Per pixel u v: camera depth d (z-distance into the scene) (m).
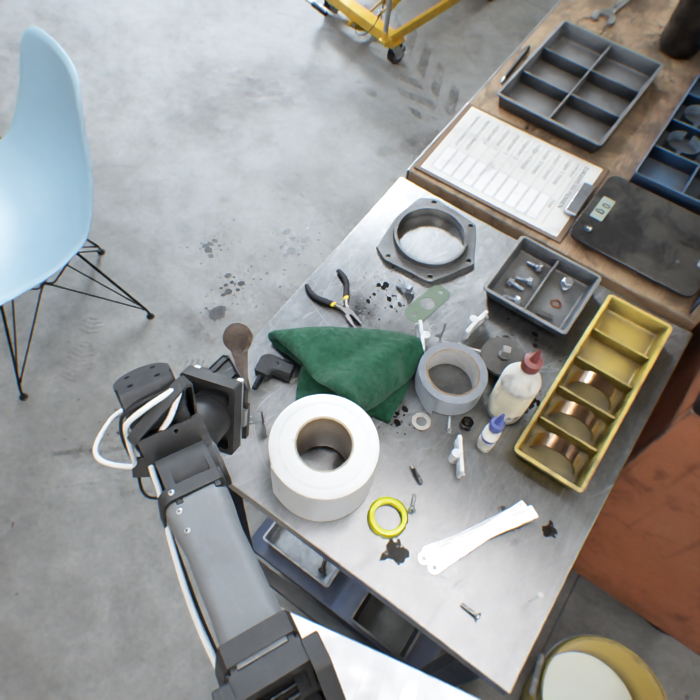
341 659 0.904
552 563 0.966
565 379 1.113
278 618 0.524
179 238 2.345
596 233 1.247
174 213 2.398
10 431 1.963
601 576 1.664
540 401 1.093
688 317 1.192
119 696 1.653
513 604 0.935
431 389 1.040
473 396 1.039
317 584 1.639
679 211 1.284
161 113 2.635
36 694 1.647
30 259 1.744
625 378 1.121
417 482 1.012
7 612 1.730
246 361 0.985
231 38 2.875
